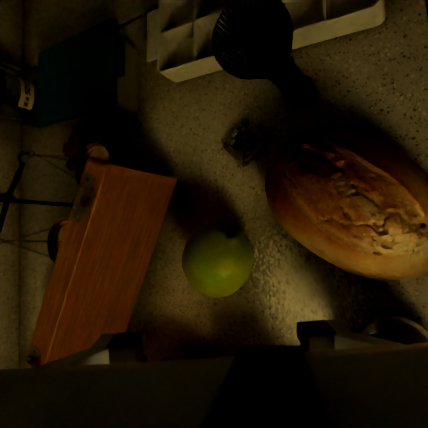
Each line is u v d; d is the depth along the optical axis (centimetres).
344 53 34.3
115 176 30.1
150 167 43.2
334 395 6.4
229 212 38.8
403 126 31.3
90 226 29.4
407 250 24.7
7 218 54.7
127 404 6.5
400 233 24.3
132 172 32.1
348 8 34.1
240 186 38.4
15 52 59.0
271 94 37.6
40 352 30.3
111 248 33.3
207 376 7.4
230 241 32.4
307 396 5.1
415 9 31.6
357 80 33.5
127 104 47.5
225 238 32.5
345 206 25.1
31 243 54.6
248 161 37.7
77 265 29.6
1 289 52.7
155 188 36.8
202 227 33.9
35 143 56.3
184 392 6.8
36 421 6.1
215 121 40.6
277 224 36.0
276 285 35.5
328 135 27.9
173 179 39.7
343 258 26.2
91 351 11.3
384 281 31.0
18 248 55.6
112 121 48.5
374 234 24.6
